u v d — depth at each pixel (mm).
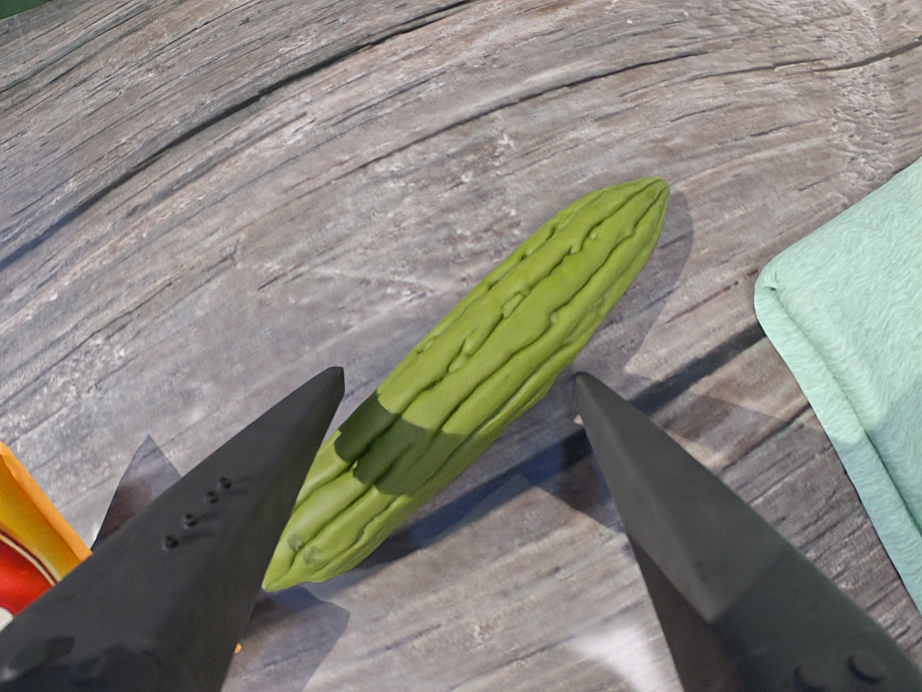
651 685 148
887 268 164
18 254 207
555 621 156
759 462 167
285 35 233
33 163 223
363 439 141
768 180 198
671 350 179
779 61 218
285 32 234
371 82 219
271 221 201
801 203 194
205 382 183
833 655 53
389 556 164
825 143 203
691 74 215
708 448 169
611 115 209
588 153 203
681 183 198
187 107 223
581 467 170
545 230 161
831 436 165
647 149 203
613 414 131
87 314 194
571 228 156
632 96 212
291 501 108
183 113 222
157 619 57
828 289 161
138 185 212
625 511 107
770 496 163
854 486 162
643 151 203
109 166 217
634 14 228
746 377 175
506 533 165
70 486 173
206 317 190
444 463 143
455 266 191
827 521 159
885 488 155
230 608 73
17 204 216
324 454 145
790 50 221
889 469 153
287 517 105
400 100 215
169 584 64
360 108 215
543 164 202
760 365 176
